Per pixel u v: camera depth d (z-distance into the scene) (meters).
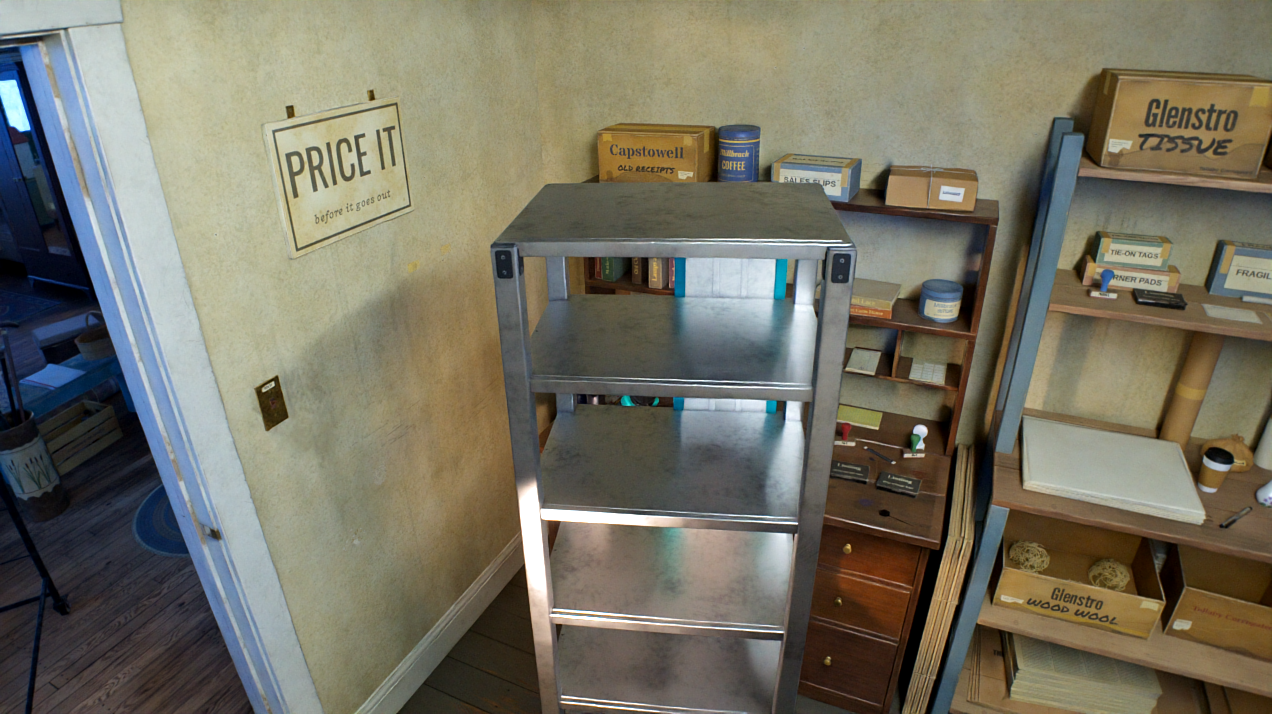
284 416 1.718
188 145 1.381
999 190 1.936
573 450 1.489
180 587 2.868
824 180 1.979
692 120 2.259
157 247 1.343
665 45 2.196
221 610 1.742
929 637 2.037
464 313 2.311
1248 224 1.686
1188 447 1.898
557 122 2.475
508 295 1.134
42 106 1.240
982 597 1.890
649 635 1.716
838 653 2.135
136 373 1.443
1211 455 1.684
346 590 2.024
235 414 1.596
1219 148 1.452
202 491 1.548
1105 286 1.729
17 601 2.806
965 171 1.907
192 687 2.415
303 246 1.666
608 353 1.276
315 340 1.774
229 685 2.422
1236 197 1.676
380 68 1.801
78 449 3.719
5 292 6.467
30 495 3.215
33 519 3.269
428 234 2.087
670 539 1.626
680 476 1.390
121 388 4.176
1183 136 1.473
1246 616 1.678
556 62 2.383
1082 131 1.783
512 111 2.348
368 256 1.888
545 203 1.297
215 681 2.438
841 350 1.084
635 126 2.259
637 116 2.336
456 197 2.171
